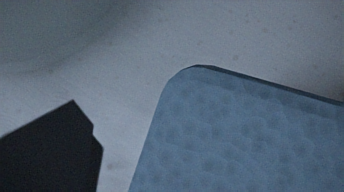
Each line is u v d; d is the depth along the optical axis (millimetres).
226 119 154
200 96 157
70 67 230
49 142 51
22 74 235
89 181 55
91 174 56
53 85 230
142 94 220
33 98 232
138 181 159
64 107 57
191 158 155
